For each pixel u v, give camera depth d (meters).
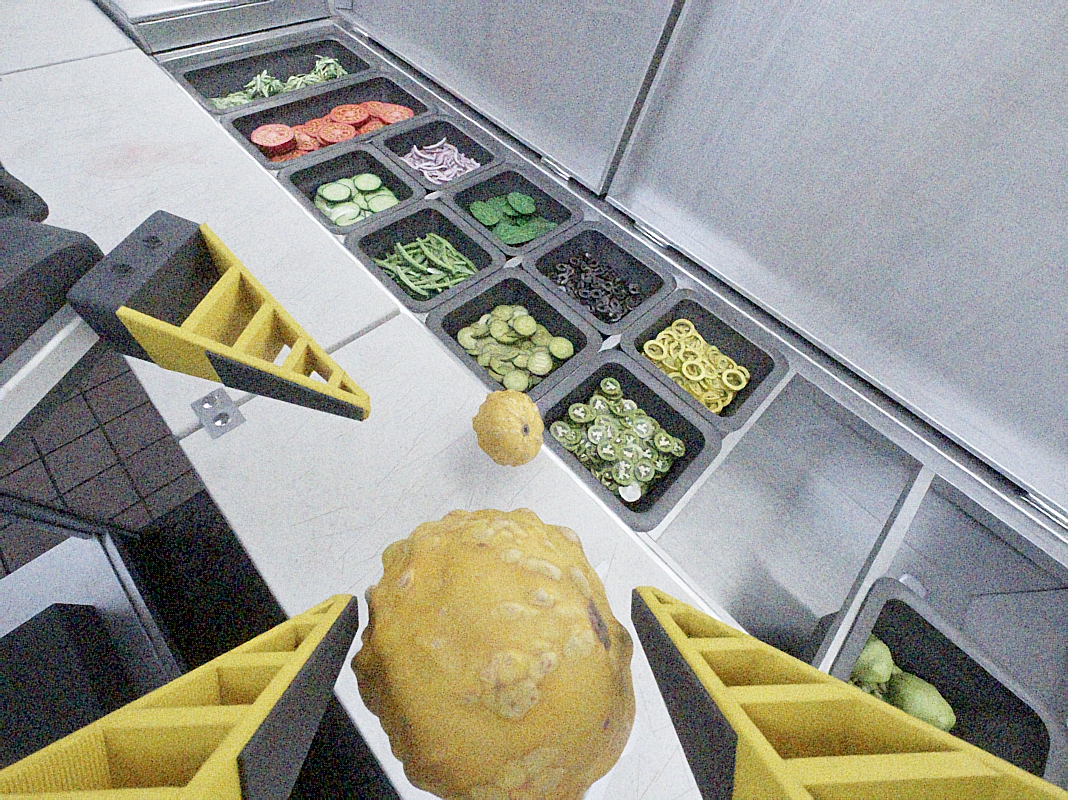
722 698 0.061
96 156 0.536
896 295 0.457
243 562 1.125
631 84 0.543
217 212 0.508
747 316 0.534
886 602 0.403
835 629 0.373
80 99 0.593
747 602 0.495
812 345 0.518
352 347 0.430
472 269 0.586
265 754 0.058
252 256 0.478
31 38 0.659
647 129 0.542
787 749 0.062
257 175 0.549
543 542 0.092
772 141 0.469
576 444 0.462
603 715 0.074
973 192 0.384
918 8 0.357
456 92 0.705
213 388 0.391
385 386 0.411
